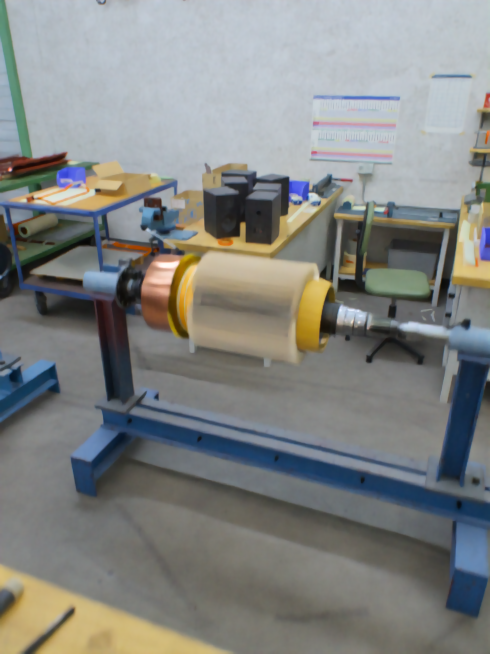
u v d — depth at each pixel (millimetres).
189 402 3195
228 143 4981
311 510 2419
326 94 4497
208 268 2025
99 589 2060
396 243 4699
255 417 3057
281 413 3092
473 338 1811
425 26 4052
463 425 1995
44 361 3219
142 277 2253
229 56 4658
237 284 1961
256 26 4481
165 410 2546
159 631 1063
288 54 4478
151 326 2193
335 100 4490
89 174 5678
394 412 3101
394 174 4561
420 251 4649
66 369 3546
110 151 5471
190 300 2026
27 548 2236
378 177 4618
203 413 2519
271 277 1944
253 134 4861
